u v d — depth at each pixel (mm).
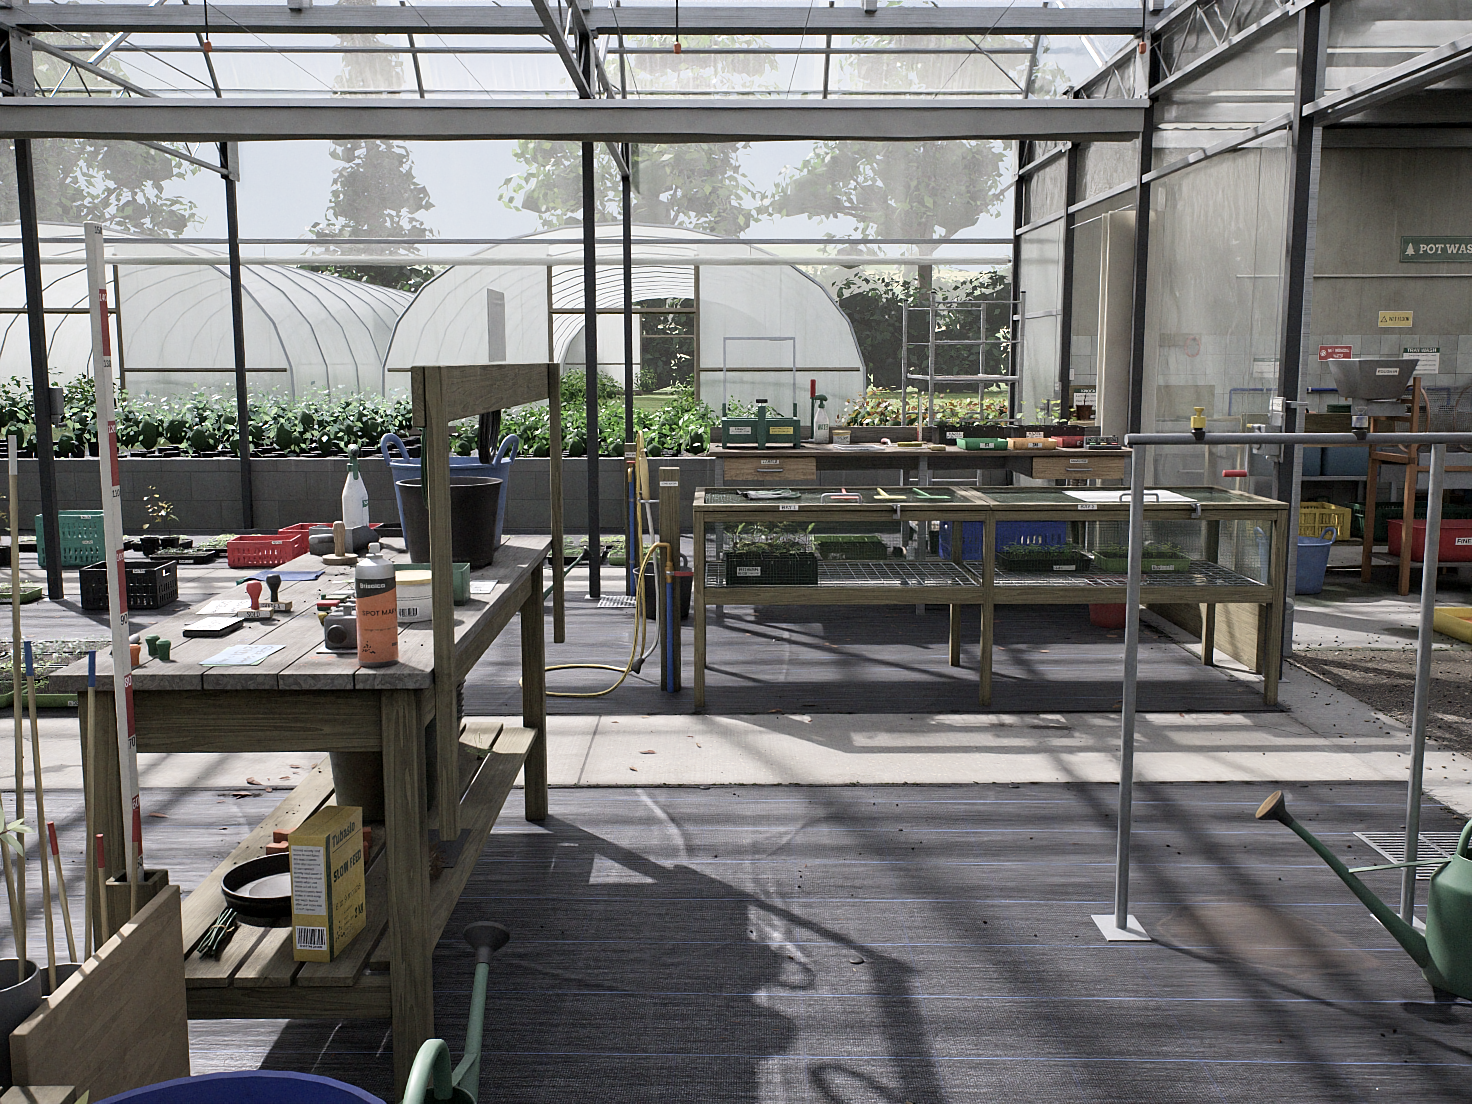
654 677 5665
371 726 2279
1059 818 3925
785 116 6888
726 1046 2630
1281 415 5410
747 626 6738
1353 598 7509
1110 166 10303
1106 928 3162
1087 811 3987
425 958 2318
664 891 3391
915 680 5604
